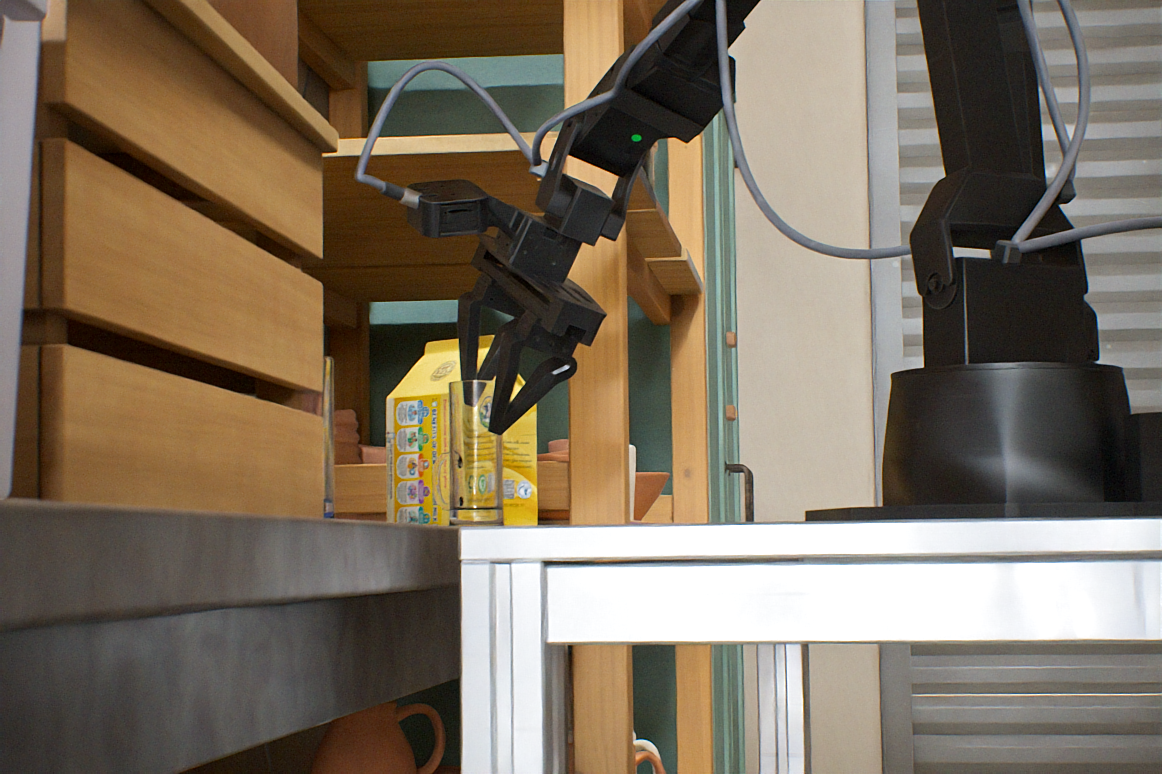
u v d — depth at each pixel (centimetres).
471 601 103.2
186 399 92.0
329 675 97.0
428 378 168.4
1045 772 407.3
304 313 114.5
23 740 60.7
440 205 149.6
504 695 103.3
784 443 408.8
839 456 407.6
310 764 287.7
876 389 413.2
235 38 97.1
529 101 314.0
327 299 284.7
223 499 97.6
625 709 179.3
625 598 101.9
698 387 296.4
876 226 415.4
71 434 77.3
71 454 77.3
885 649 409.5
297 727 91.1
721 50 140.0
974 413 116.5
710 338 314.6
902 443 120.0
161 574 63.1
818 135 412.3
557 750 104.4
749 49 414.9
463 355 160.6
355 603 102.5
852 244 410.1
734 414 349.2
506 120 154.9
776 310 410.8
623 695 179.4
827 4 413.9
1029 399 115.9
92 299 79.9
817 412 408.6
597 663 179.8
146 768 71.3
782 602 100.3
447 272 270.4
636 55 142.6
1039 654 409.9
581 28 183.8
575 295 153.8
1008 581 98.3
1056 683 408.7
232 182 100.3
